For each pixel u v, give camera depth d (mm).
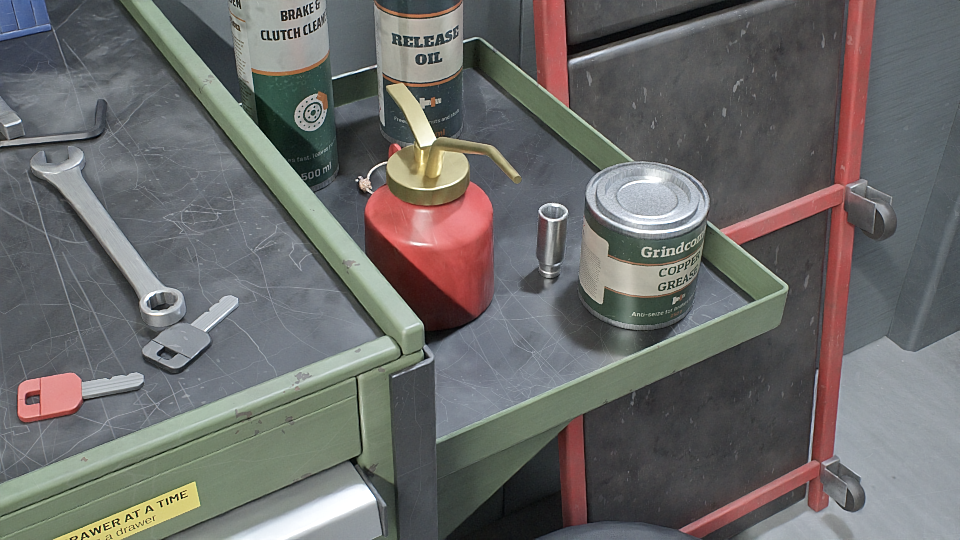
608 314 749
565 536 1089
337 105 953
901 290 1878
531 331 748
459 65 881
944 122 1669
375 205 729
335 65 1076
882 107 1569
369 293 539
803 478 1600
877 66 1512
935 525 1644
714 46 1212
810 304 1471
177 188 621
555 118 923
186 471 494
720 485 1530
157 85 701
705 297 775
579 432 1330
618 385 701
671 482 1474
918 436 1772
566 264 800
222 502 517
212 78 683
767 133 1305
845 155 1376
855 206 1387
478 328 750
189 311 546
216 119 672
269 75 795
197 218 601
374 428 543
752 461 1544
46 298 552
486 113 947
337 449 537
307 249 582
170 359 517
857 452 1747
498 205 852
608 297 741
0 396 503
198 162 639
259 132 639
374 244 725
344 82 945
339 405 521
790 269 1423
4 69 714
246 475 515
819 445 1597
